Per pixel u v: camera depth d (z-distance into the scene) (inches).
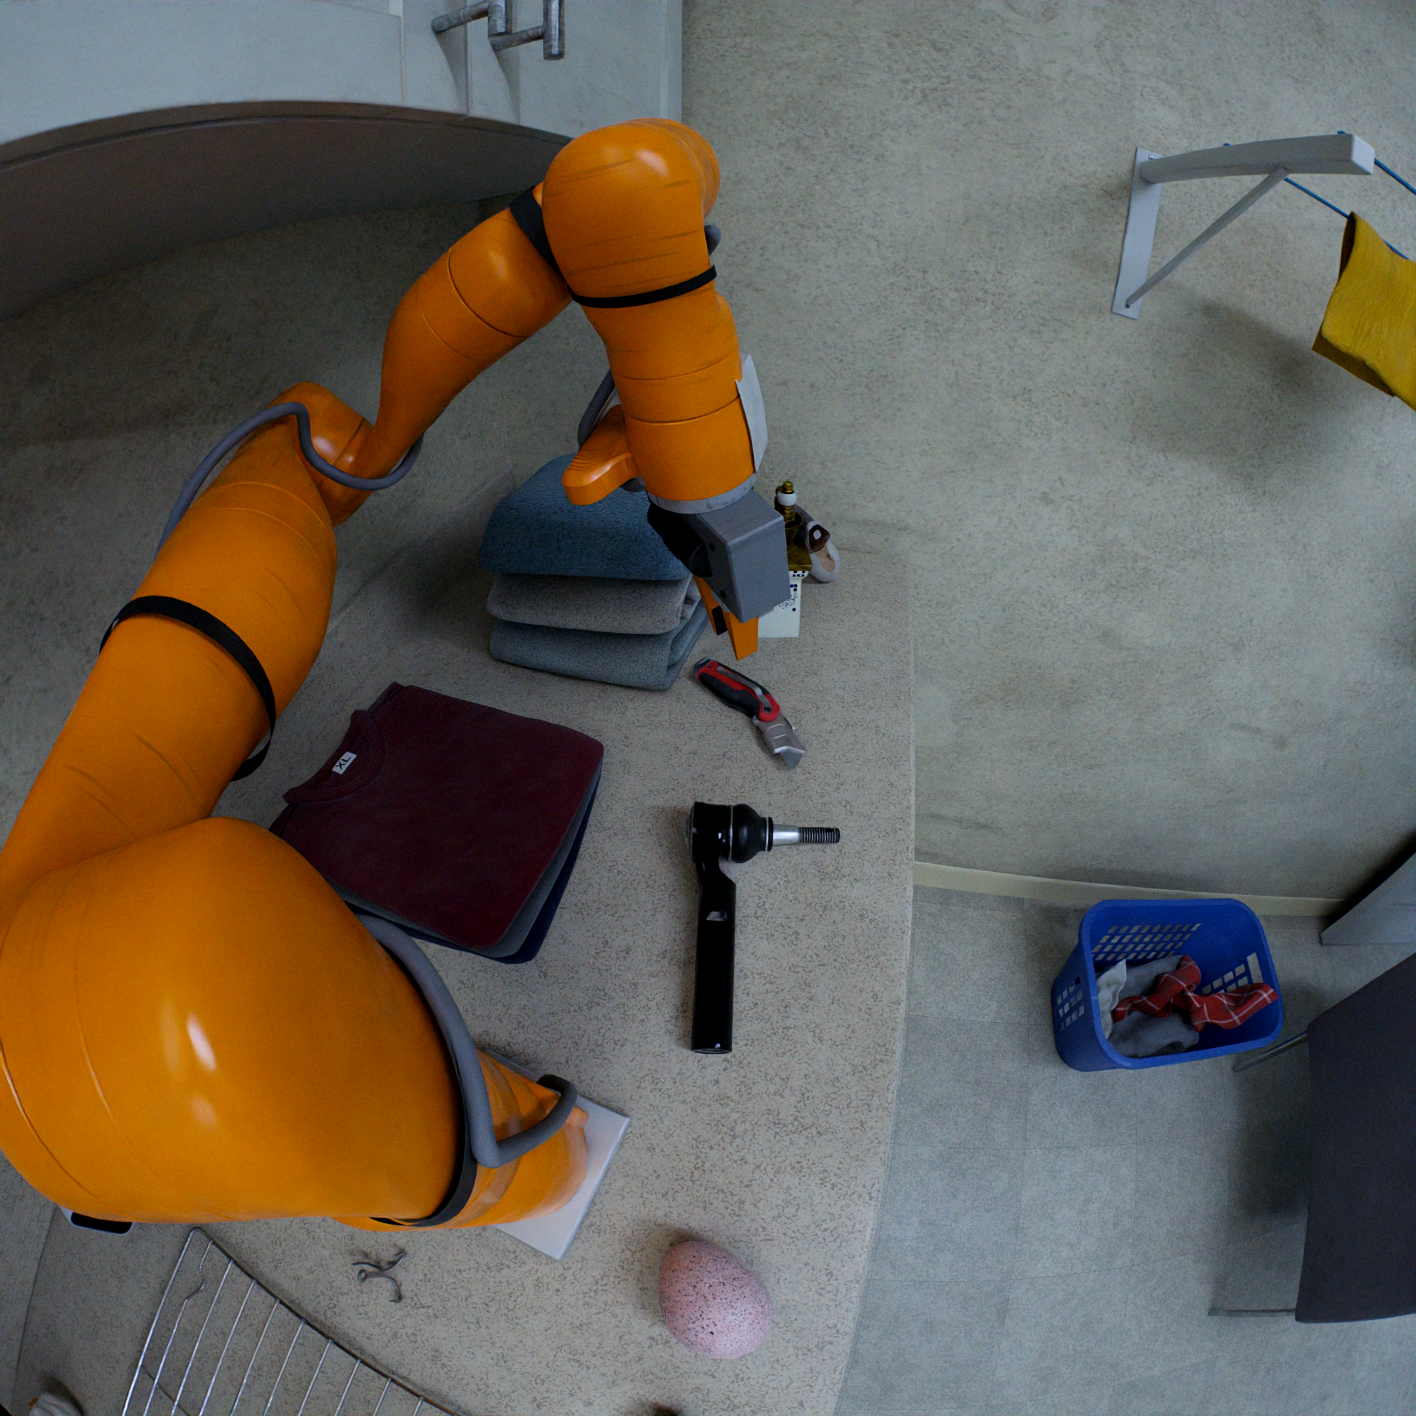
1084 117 14.12
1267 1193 26.08
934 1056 43.31
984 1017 45.52
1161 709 35.26
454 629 26.93
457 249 8.47
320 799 17.01
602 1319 8.44
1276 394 19.32
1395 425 16.33
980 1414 18.69
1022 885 52.81
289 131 5.03
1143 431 23.90
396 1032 4.72
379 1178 3.28
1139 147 14.05
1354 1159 16.28
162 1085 2.00
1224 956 41.15
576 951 15.87
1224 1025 35.41
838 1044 13.93
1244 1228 24.43
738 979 15.38
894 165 18.72
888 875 17.77
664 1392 7.03
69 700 10.42
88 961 2.15
